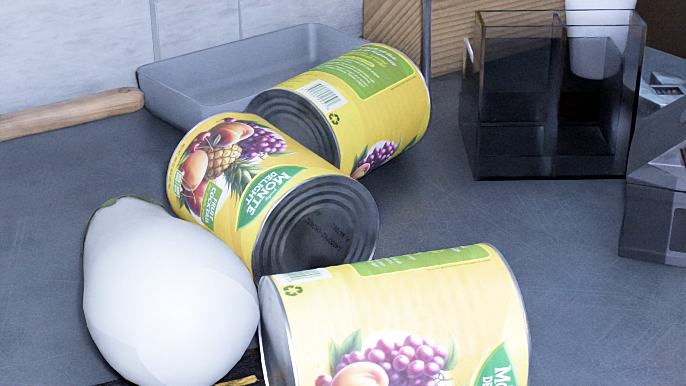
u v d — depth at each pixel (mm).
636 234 622
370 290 463
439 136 785
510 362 466
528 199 697
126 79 860
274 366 487
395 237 654
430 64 807
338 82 677
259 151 583
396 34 902
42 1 797
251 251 550
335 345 447
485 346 462
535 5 927
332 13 955
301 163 568
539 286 604
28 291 603
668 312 580
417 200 696
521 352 466
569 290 600
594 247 642
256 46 876
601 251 638
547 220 672
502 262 480
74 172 736
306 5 936
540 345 554
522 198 698
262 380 525
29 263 630
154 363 476
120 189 713
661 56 929
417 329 456
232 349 487
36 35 804
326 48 900
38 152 765
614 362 541
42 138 786
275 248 556
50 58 817
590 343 555
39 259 634
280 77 880
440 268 476
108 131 796
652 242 621
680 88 825
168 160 752
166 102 787
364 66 699
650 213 614
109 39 839
